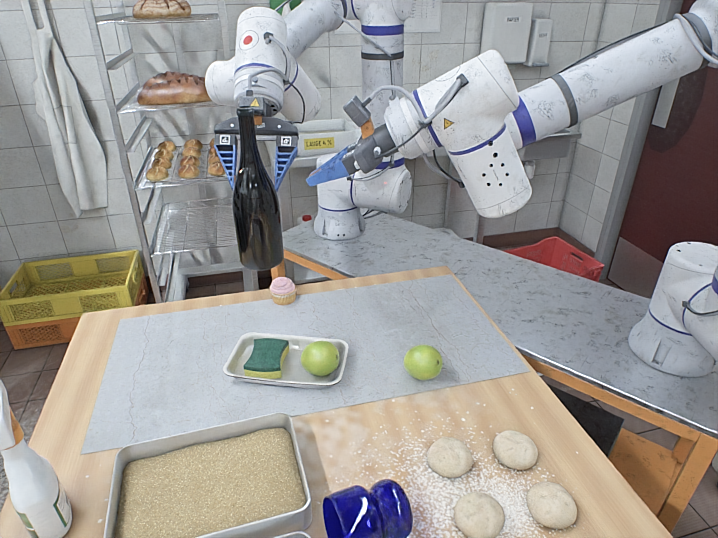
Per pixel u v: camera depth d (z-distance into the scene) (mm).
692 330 1046
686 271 1072
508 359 949
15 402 2069
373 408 841
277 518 613
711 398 1088
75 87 2231
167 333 1028
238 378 887
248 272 2227
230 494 669
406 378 905
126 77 2296
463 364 938
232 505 654
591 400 2068
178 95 1831
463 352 969
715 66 854
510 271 1598
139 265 2677
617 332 1307
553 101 860
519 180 791
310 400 857
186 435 734
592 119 2907
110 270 2736
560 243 2946
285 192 2275
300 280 2538
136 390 879
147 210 2108
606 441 1482
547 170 3125
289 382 863
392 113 762
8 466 581
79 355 967
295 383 862
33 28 2082
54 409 839
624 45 847
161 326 1049
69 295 2305
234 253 2873
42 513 601
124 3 2150
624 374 1162
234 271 2794
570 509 643
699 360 1133
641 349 1202
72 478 718
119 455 701
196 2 2216
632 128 2515
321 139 2195
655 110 2430
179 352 973
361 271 1604
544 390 876
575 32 2724
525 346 1259
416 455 754
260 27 920
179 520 632
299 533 594
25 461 588
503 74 698
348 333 1025
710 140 2160
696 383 1131
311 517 651
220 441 749
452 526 652
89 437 784
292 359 950
